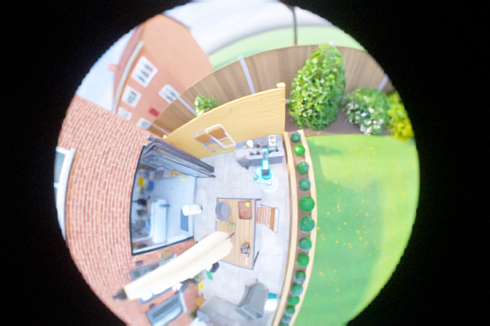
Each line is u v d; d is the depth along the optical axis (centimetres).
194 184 343.4
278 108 132.7
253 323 101.2
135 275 329.0
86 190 56.7
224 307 158.1
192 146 266.5
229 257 160.3
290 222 181.9
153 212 328.9
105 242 69.5
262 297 130.9
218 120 169.7
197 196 324.4
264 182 151.5
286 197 209.1
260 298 126.8
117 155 112.4
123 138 120.0
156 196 476.1
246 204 170.1
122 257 88.4
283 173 223.8
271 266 180.3
